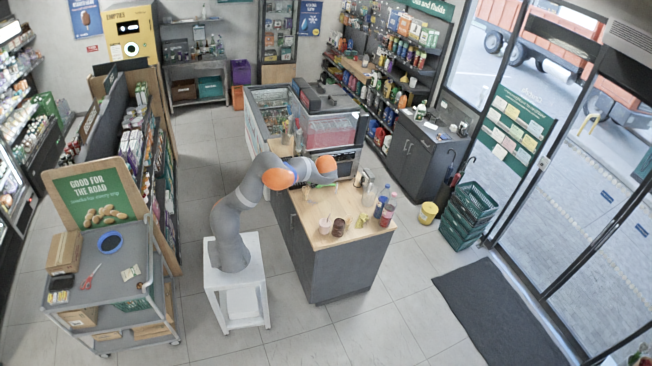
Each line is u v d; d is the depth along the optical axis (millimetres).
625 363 1588
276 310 2444
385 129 4220
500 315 2594
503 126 2700
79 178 1553
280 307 2470
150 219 1810
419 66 3346
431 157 3146
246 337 2225
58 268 1419
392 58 3849
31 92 3488
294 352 2192
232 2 4282
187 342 2101
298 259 2454
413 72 3862
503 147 2754
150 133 2596
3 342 1615
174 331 1892
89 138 1702
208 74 4942
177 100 4578
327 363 2157
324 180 1724
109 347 1791
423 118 3404
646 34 1202
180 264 2479
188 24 4232
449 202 3094
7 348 1596
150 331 1946
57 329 1877
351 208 2185
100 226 1838
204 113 4698
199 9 4148
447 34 3105
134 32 3365
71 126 4050
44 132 3005
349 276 2347
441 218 3265
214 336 2183
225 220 1555
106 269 1569
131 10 3164
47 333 1822
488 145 2928
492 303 2693
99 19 3525
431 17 3296
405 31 3409
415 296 2701
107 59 3978
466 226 3002
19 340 1686
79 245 1610
